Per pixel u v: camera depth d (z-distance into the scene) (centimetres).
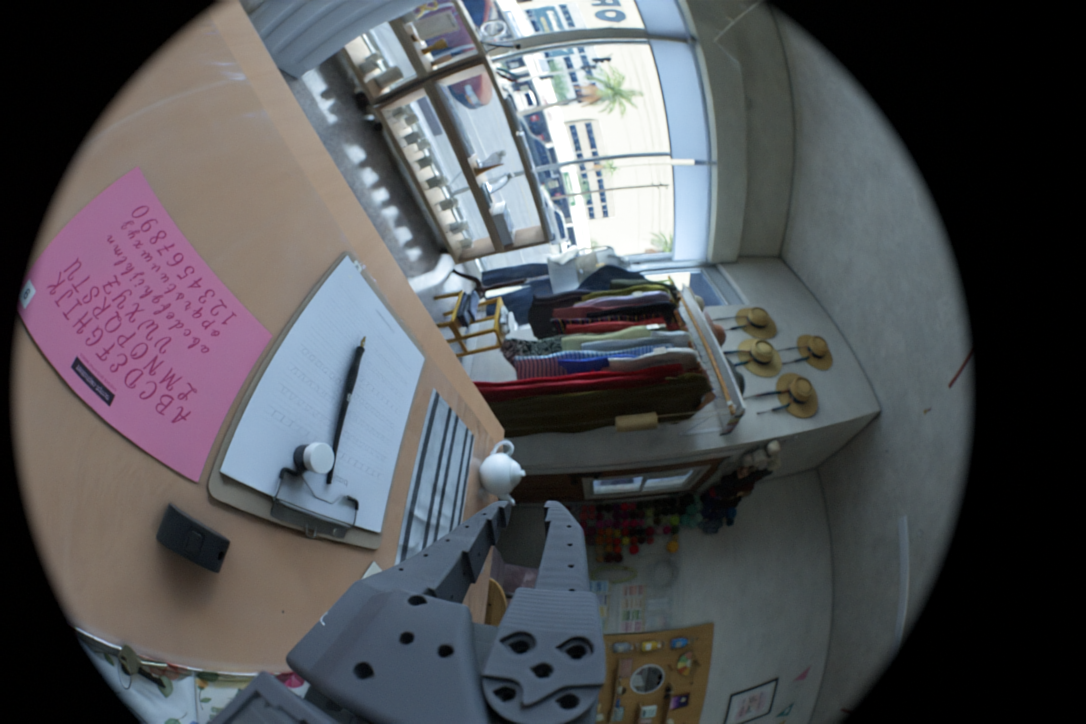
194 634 8.2
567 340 154.5
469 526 9.6
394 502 38.6
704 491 215.2
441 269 227.3
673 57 75.2
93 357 5.6
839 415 100.1
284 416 23.5
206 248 14.8
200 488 14.3
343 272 32.2
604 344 144.9
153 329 11.0
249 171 16.9
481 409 75.7
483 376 231.9
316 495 25.7
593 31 76.4
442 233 206.0
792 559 136.2
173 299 12.5
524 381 147.5
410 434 44.9
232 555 15.3
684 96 102.6
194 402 14.8
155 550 8.6
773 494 180.7
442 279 227.8
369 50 93.0
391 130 133.4
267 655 13.7
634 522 221.4
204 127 9.1
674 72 87.2
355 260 34.7
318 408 27.8
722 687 97.2
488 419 79.9
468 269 283.2
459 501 57.5
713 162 139.6
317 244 28.3
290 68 52.9
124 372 8.6
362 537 30.9
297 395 25.3
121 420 8.2
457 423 61.2
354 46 76.2
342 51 72.3
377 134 138.9
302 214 25.4
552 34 85.7
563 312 169.2
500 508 11.0
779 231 169.4
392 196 161.4
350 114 110.0
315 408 27.4
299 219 25.1
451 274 245.7
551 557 7.5
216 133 10.9
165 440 11.9
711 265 228.5
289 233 24.1
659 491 211.9
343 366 32.0
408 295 47.8
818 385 118.8
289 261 24.6
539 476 194.2
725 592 155.3
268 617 16.1
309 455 22.6
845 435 111.1
